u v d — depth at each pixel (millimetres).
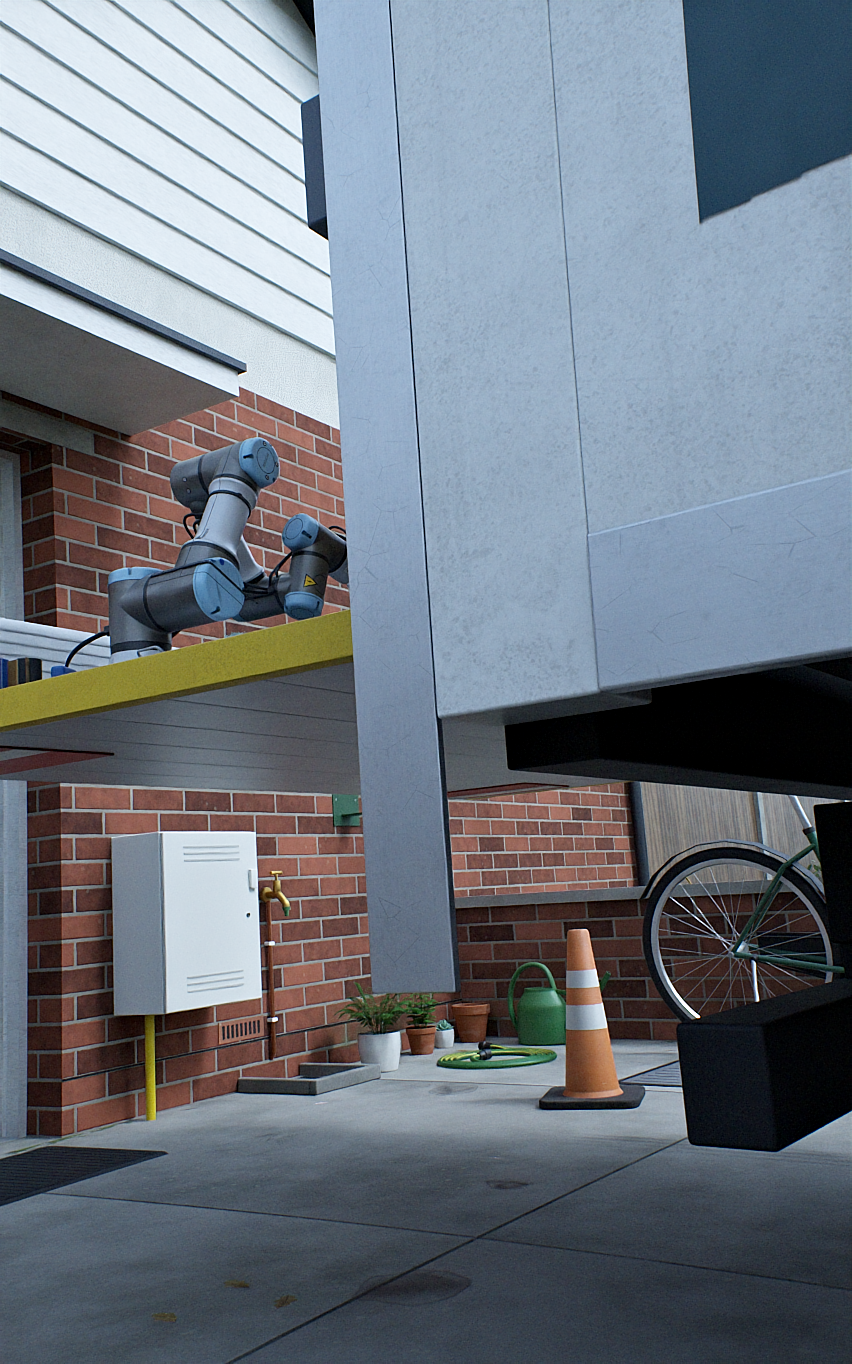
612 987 4883
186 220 4519
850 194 925
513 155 1097
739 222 971
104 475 4035
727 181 979
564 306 1053
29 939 3724
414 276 1147
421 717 1102
